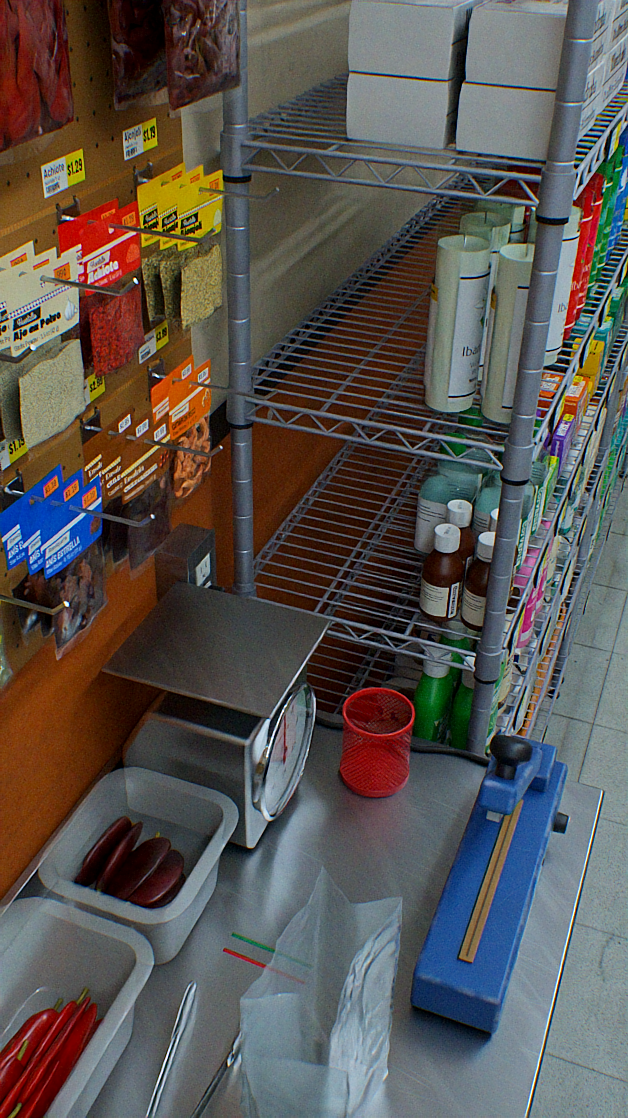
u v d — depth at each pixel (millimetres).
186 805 1180
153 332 1065
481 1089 973
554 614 2185
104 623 1160
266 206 1313
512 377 1147
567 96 955
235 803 1148
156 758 1157
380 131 1066
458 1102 962
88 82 871
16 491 895
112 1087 967
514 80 999
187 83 836
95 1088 966
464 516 1346
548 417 1218
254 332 1366
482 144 1040
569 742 2640
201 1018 1025
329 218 1526
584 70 944
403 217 1865
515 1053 1002
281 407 1228
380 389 1261
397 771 1249
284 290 1429
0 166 791
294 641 1151
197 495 1314
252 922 1115
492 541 1286
